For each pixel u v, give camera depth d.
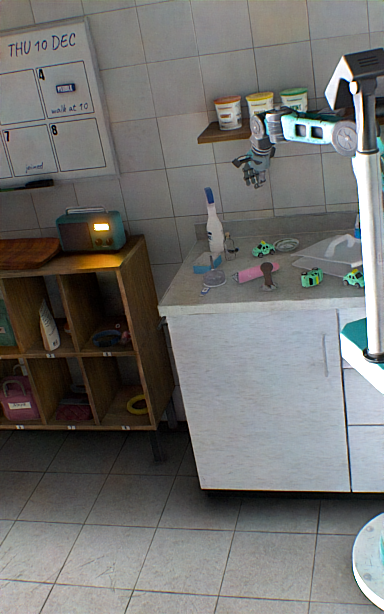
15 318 2.828
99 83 2.609
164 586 2.403
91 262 2.676
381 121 2.227
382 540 2.255
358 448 2.430
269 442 2.502
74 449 3.219
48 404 3.066
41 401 3.006
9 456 3.250
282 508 2.656
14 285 2.832
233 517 2.656
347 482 2.509
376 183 1.595
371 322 1.759
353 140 1.753
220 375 2.415
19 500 2.948
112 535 2.671
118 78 2.603
